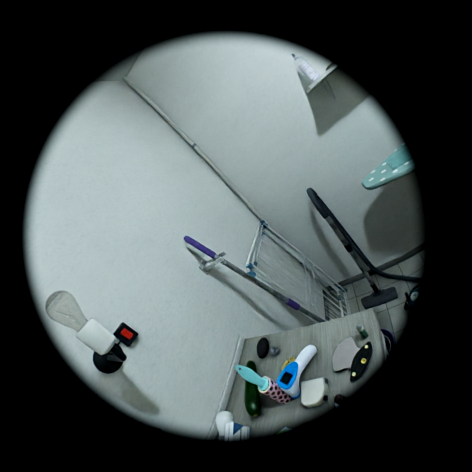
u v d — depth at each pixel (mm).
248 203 1388
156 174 913
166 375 503
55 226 490
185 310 659
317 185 1186
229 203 1267
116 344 451
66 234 505
